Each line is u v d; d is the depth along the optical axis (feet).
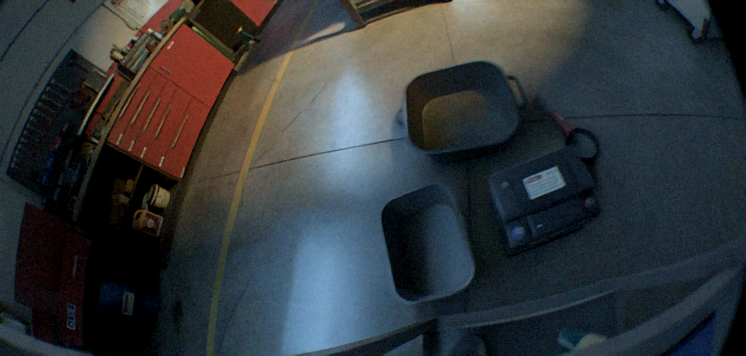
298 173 3.754
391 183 2.867
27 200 2.545
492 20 2.962
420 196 2.337
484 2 3.185
